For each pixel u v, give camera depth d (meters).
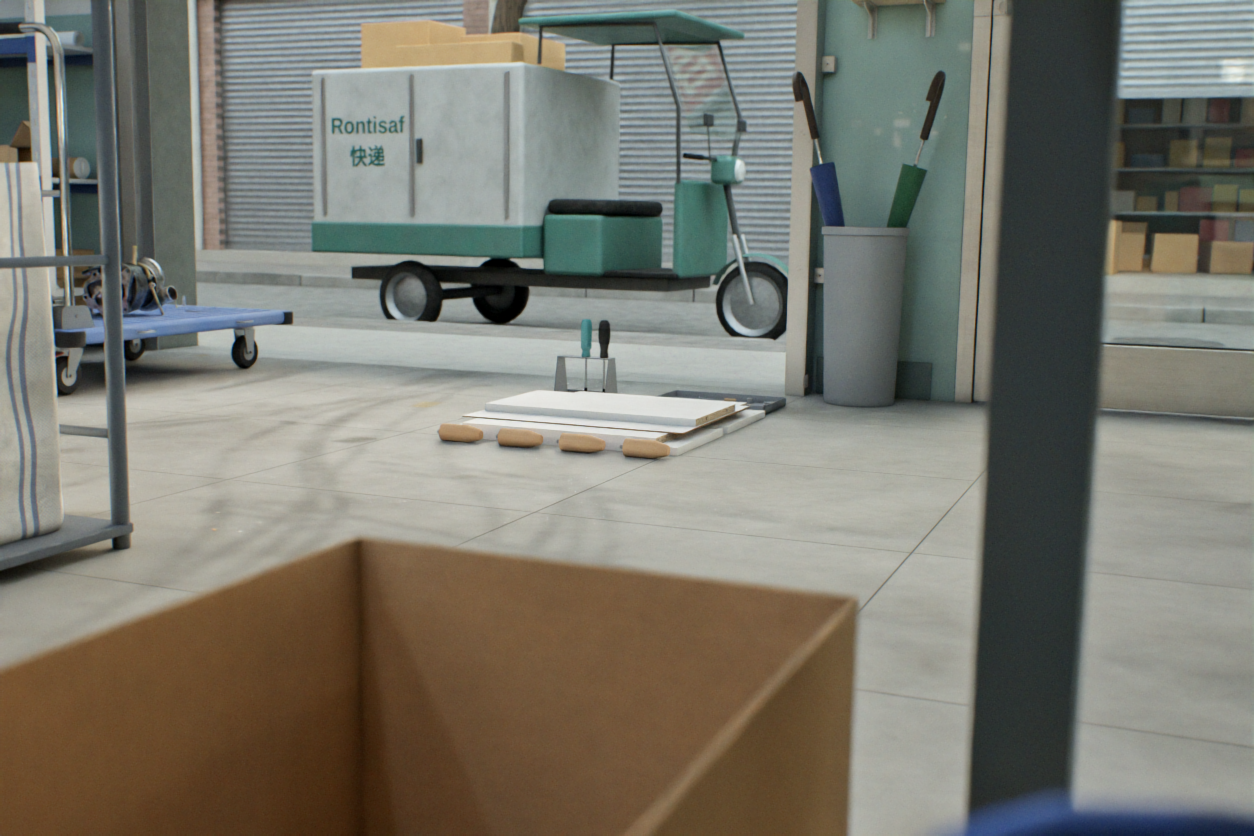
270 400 3.419
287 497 2.267
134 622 0.571
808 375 3.687
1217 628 1.614
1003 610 0.550
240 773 0.643
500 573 0.691
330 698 0.708
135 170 4.499
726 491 2.375
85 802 0.552
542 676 0.689
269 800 0.666
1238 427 3.223
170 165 4.581
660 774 0.671
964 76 3.481
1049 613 0.543
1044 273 0.528
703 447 2.824
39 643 1.490
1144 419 3.330
